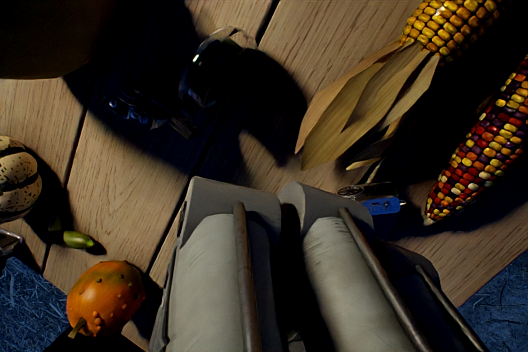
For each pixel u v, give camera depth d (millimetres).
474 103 248
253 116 304
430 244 291
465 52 211
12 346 1925
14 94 383
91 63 338
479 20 197
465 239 281
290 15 267
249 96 299
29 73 255
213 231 52
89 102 355
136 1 303
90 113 358
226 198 58
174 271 51
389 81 217
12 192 360
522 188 256
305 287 54
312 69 275
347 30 258
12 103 388
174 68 312
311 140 233
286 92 288
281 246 67
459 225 279
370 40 256
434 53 211
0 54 225
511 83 217
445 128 259
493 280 975
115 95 296
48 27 227
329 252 56
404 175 280
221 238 51
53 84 361
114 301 348
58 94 363
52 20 226
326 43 266
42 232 445
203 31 293
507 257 275
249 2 274
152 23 305
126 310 360
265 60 285
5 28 212
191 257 50
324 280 53
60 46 244
